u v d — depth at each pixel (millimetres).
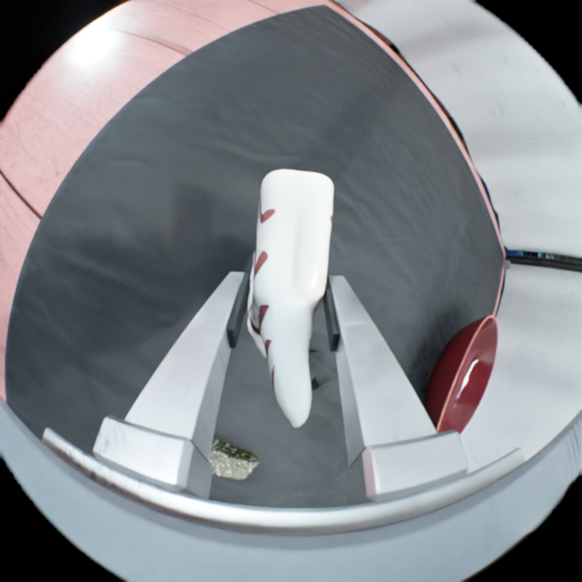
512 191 369
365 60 215
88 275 125
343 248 222
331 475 259
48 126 76
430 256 295
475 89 232
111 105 107
